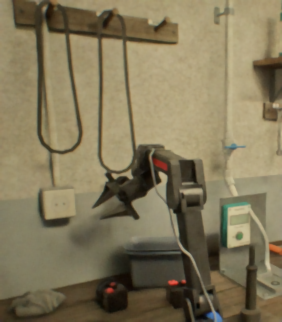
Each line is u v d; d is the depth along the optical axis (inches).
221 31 58.31
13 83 44.80
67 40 44.58
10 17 43.58
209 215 62.70
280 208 70.95
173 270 51.08
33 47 45.29
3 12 43.15
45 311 44.37
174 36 53.61
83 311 45.32
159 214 57.79
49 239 49.85
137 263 50.53
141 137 54.27
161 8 52.76
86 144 50.38
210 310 38.61
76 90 46.00
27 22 43.88
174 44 54.62
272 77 64.71
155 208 57.27
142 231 56.75
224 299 48.82
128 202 46.90
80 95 48.98
